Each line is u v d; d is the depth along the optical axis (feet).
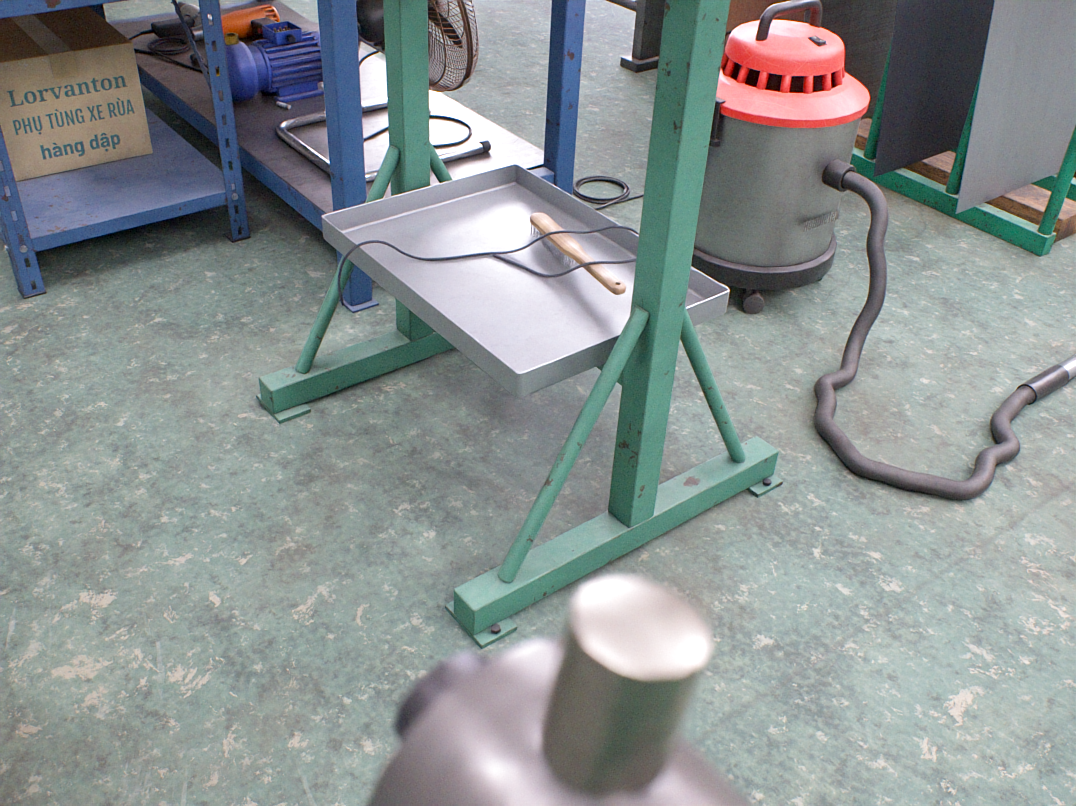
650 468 4.879
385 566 5.036
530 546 4.687
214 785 4.060
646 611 0.389
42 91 7.107
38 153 7.296
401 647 4.644
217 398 6.054
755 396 6.292
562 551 4.898
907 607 4.963
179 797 4.013
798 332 6.894
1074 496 5.668
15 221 6.544
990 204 8.396
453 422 5.965
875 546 5.290
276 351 6.464
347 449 5.732
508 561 4.693
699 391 6.309
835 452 5.850
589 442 5.870
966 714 4.479
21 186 7.257
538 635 4.732
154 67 8.744
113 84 7.362
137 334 6.551
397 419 5.965
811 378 6.470
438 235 5.512
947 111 8.711
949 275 7.606
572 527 5.309
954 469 5.812
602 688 0.369
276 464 5.606
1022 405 6.210
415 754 0.425
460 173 7.314
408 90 5.384
